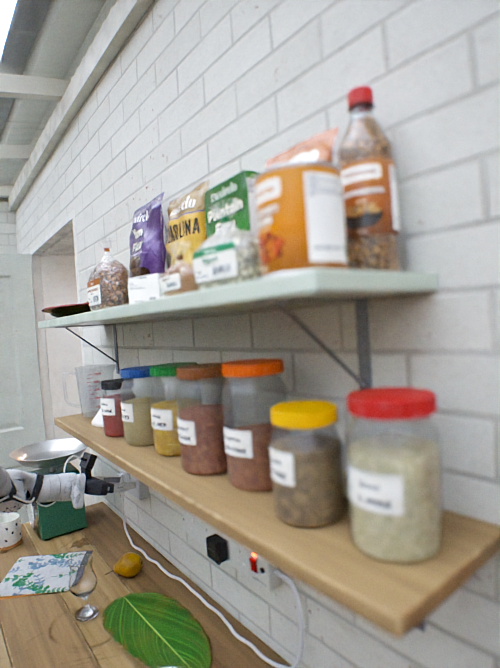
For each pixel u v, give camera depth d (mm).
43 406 2496
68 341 2590
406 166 548
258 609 885
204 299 550
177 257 733
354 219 516
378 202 504
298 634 786
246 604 921
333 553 454
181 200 926
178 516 1154
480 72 463
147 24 1107
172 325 1099
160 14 1046
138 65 1165
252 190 702
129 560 1130
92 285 969
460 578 405
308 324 713
